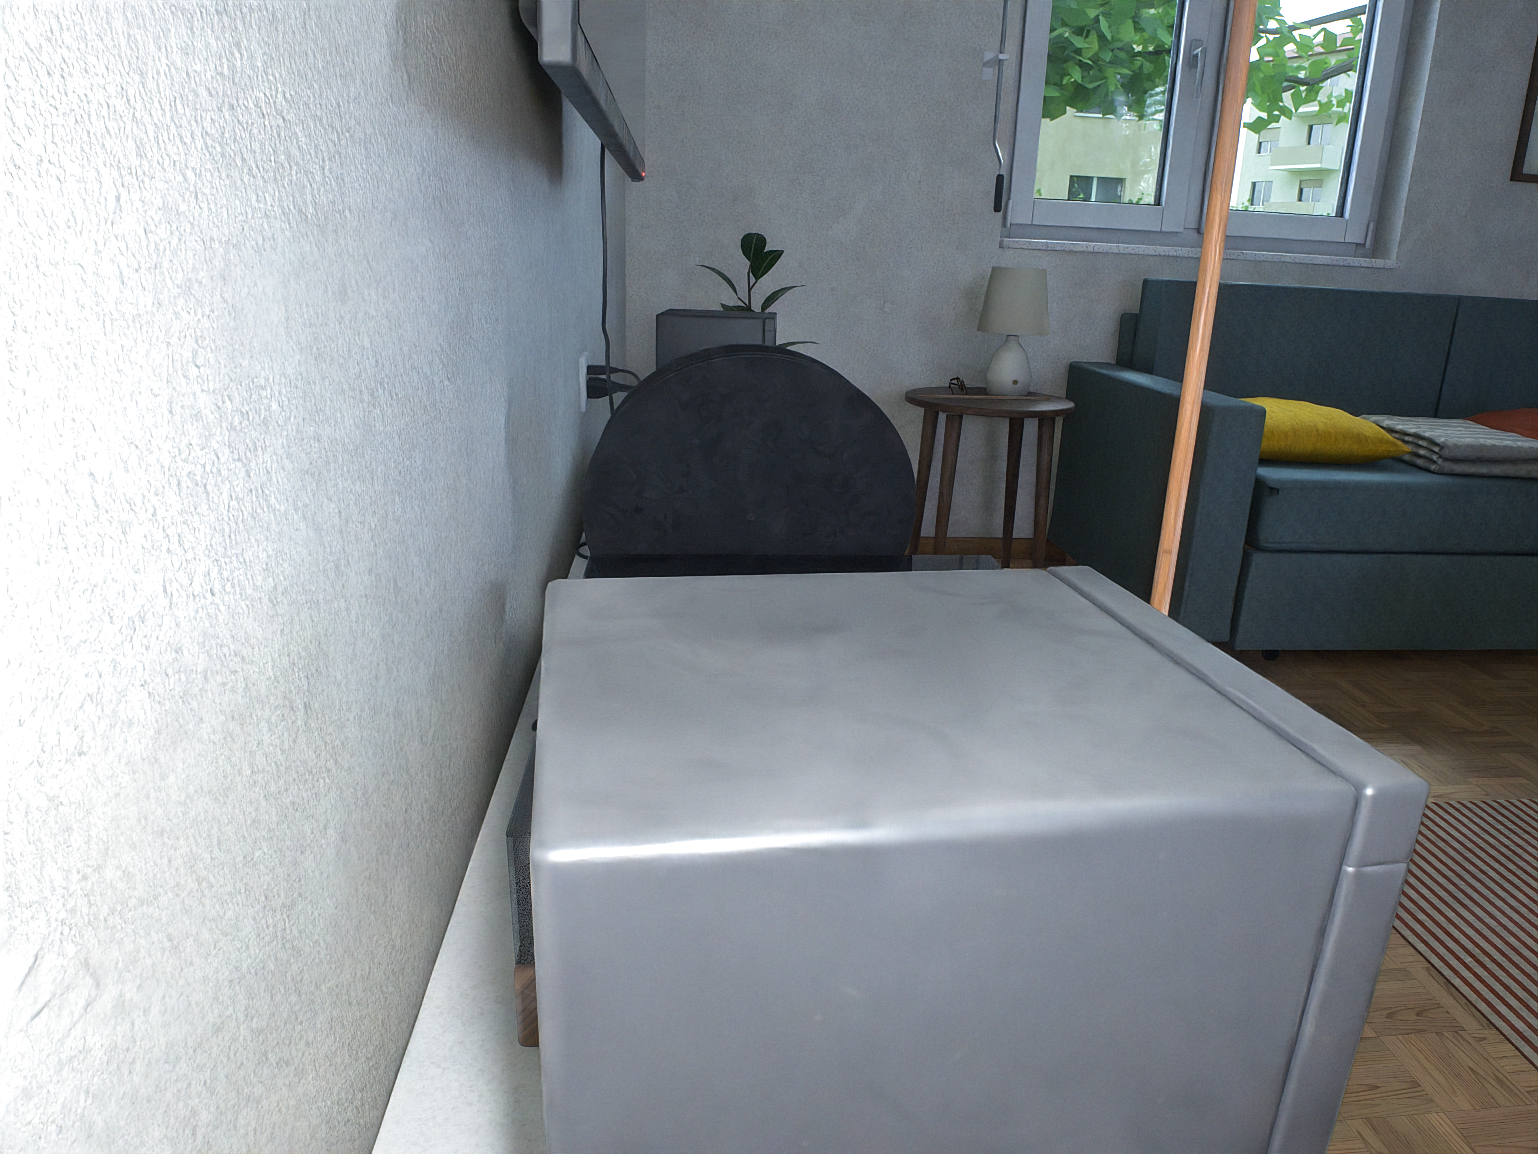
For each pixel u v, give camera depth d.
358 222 0.492
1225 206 1.044
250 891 0.374
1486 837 1.643
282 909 0.404
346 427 0.481
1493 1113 1.093
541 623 1.178
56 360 0.252
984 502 3.078
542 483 1.174
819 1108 0.224
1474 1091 1.125
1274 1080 0.249
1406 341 2.737
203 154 0.329
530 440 1.076
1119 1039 0.235
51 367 0.250
